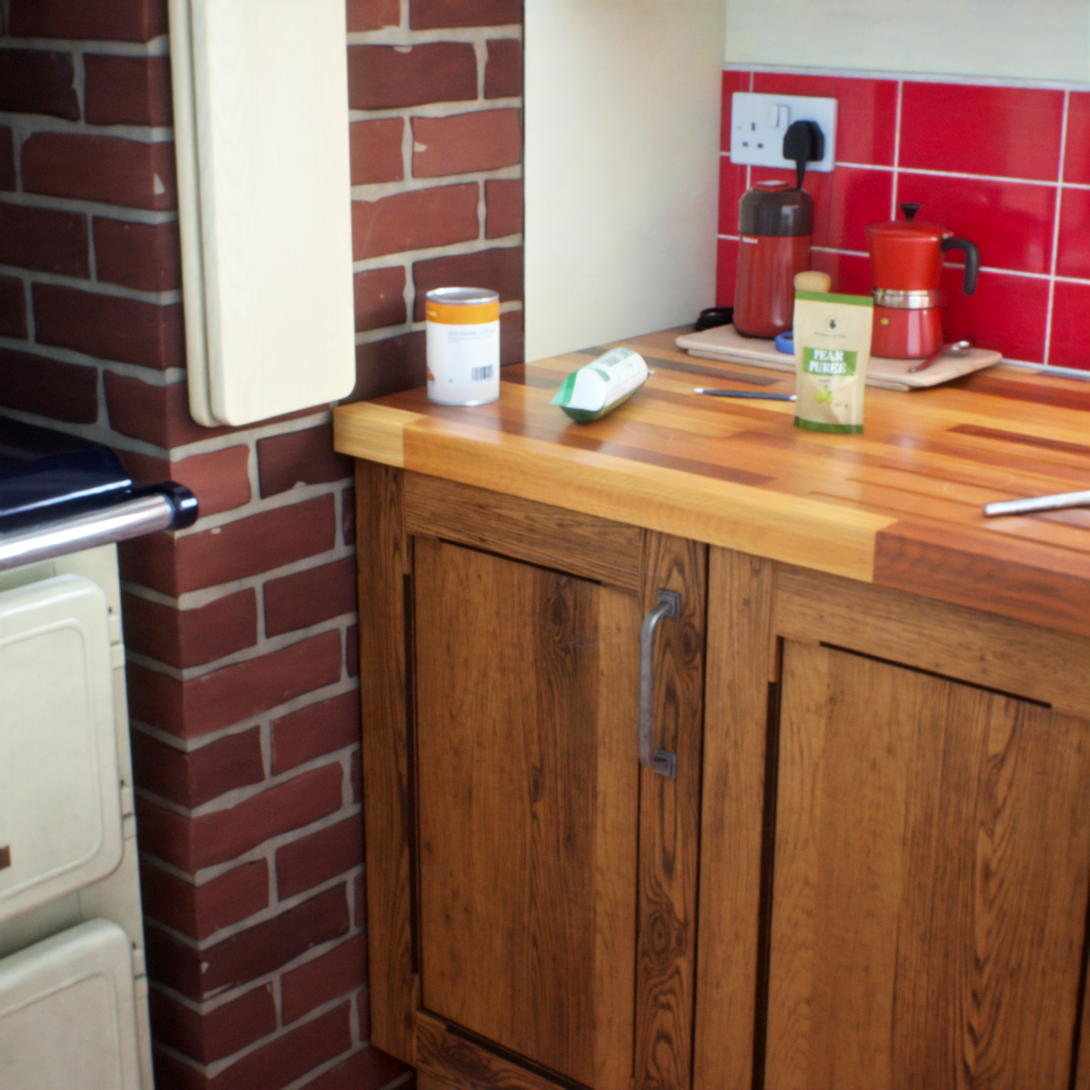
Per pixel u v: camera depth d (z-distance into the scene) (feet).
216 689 6.343
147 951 6.736
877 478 5.666
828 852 5.665
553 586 6.152
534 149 6.996
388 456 6.354
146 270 5.870
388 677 6.733
